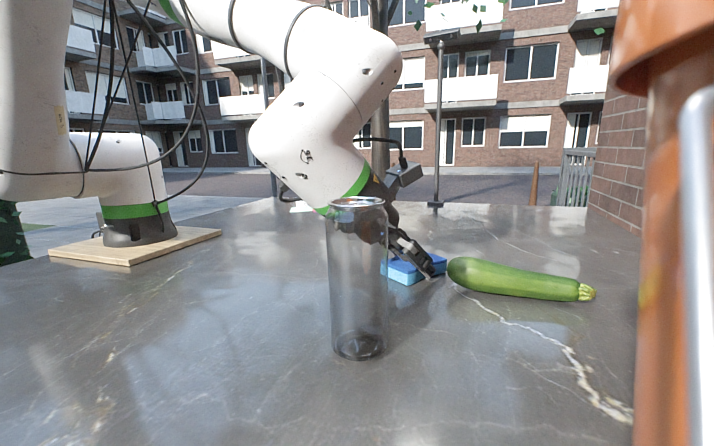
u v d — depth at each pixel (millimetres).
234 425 275
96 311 477
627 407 284
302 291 528
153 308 482
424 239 802
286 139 370
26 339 409
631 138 1136
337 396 304
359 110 404
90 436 267
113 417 286
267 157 383
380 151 5035
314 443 256
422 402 295
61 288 561
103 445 259
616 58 83
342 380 325
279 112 375
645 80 130
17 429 276
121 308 485
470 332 402
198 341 397
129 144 721
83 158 641
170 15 539
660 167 83
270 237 852
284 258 688
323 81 381
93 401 305
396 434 263
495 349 368
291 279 577
